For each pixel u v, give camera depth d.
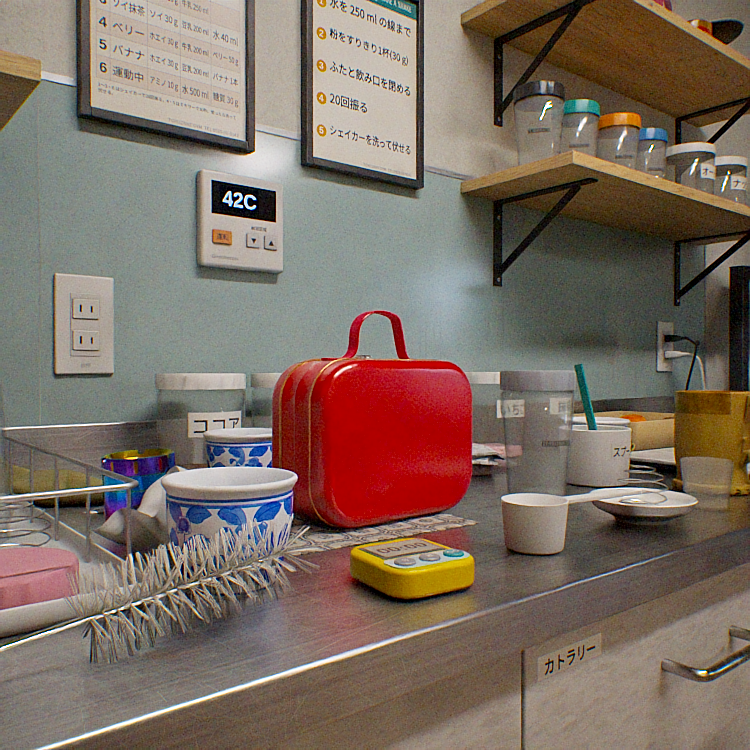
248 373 0.999
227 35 0.963
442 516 0.696
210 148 0.960
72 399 0.851
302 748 0.362
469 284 1.278
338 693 0.361
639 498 0.725
